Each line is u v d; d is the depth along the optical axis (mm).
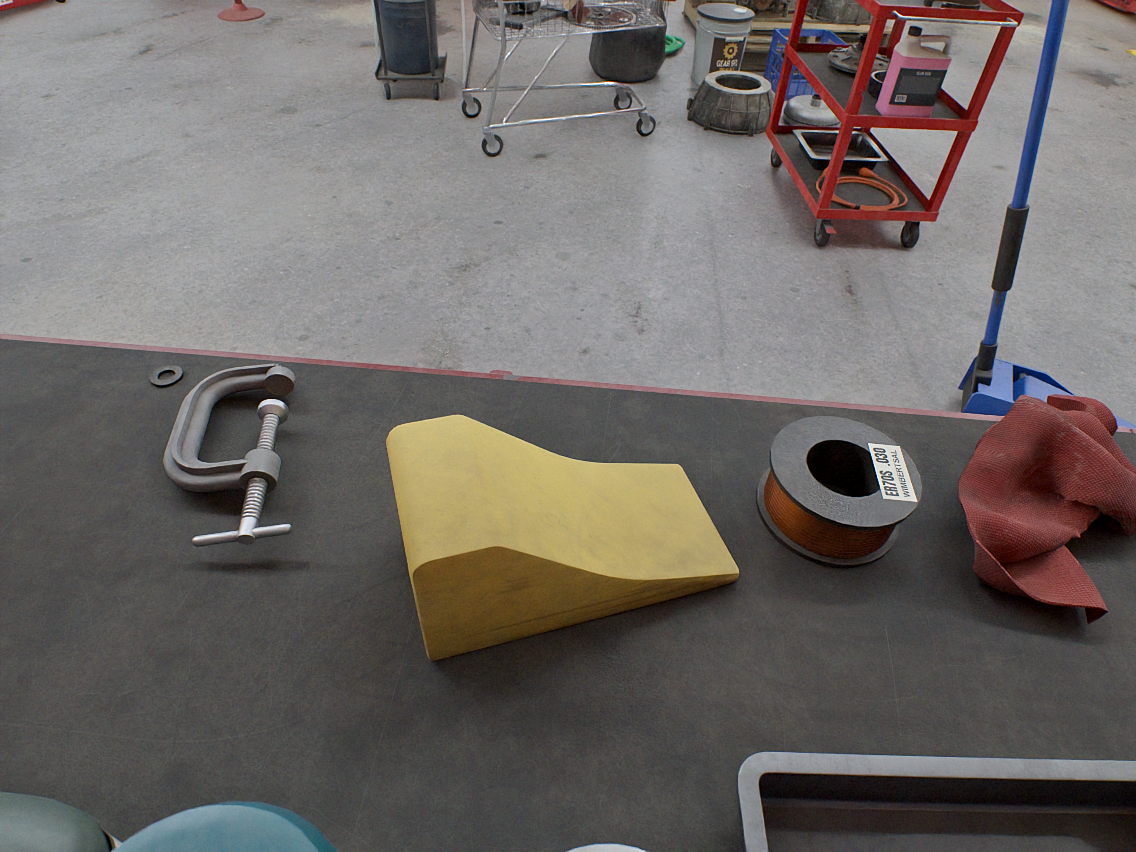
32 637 409
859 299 2536
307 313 2329
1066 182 3344
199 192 2881
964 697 409
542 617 411
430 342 2249
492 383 586
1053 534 470
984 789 349
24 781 353
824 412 579
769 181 3181
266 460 479
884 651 428
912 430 569
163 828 147
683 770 374
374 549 464
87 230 2639
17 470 497
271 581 444
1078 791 350
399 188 2974
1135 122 3985
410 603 437
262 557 456
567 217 2860
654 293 2501
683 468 528
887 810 360
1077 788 347
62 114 3386
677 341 2310
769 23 4101
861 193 2838
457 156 3217
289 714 385
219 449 520
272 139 3267
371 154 3195
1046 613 452
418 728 383
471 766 370
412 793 360
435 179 3046
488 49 4306
